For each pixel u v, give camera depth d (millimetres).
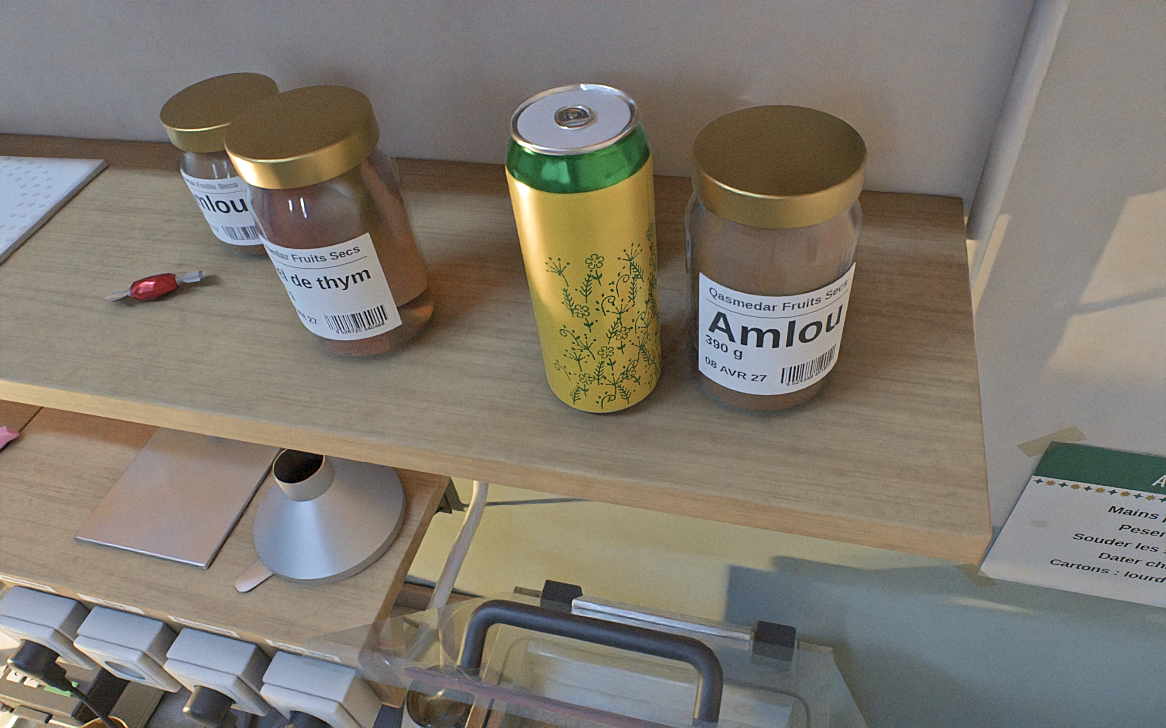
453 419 380
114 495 766
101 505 759
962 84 422
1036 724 957
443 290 446
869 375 377
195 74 545
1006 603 778
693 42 442
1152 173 431
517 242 471
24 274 494
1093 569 699
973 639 844
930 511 324
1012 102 403
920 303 407
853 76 433
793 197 277
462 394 391
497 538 946
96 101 587
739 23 428
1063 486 629
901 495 330
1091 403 562
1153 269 473
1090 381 548
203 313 451
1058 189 451
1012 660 857
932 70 420
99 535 735
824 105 450
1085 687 861
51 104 601
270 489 739
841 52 425
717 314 326
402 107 523
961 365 376
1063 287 498
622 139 275
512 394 388
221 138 422
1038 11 369
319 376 408
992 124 433
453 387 394
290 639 653
